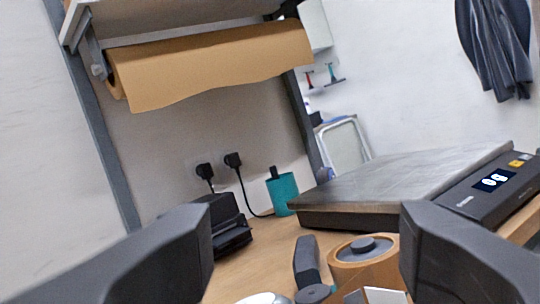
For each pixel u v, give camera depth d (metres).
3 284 0.811
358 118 3.194
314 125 3.243
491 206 0.581
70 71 0.897
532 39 2.094
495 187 0.627
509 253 0.099
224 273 0.759
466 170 0.679
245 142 1.149
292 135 1.241
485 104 2.384
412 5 2.553
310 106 3.593
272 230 0.936
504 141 0.772
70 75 0.909
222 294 0.665
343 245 0.552
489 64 2.184
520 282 0.087
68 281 0.095
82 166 0.913
